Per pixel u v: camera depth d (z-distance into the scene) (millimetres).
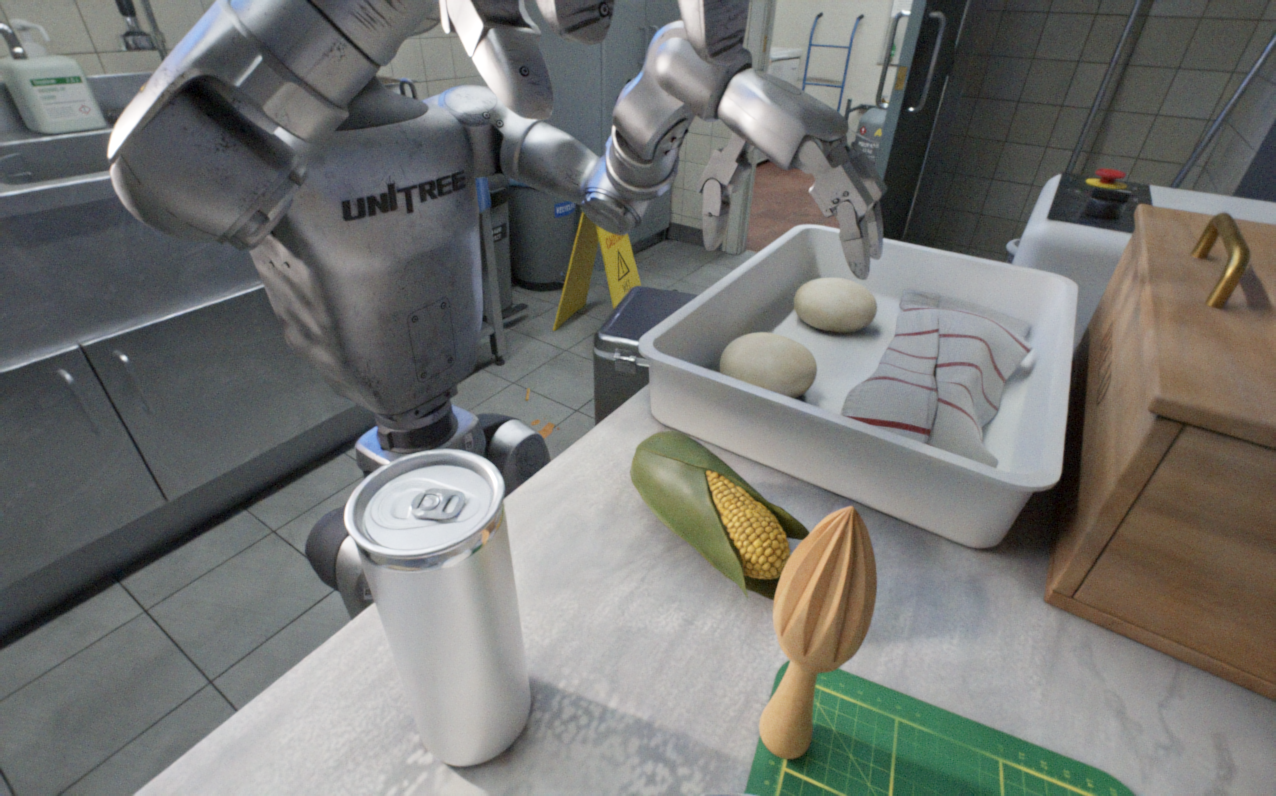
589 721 319
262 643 1329
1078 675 348
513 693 286
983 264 690
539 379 2253
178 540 1564
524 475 837
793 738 290
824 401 568
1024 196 2509
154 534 1517
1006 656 357
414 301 588
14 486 1195
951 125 2529
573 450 506
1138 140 2235
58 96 1451
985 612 382
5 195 1054
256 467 1685
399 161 535
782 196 4404
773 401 443
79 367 1220
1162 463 316
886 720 320
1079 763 305
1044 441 411
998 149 2488
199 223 299
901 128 1999
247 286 1458
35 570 1270
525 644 355
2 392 1135
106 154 1552
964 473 396
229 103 298
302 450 1788
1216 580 326
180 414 1406
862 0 4705
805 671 266
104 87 1614
